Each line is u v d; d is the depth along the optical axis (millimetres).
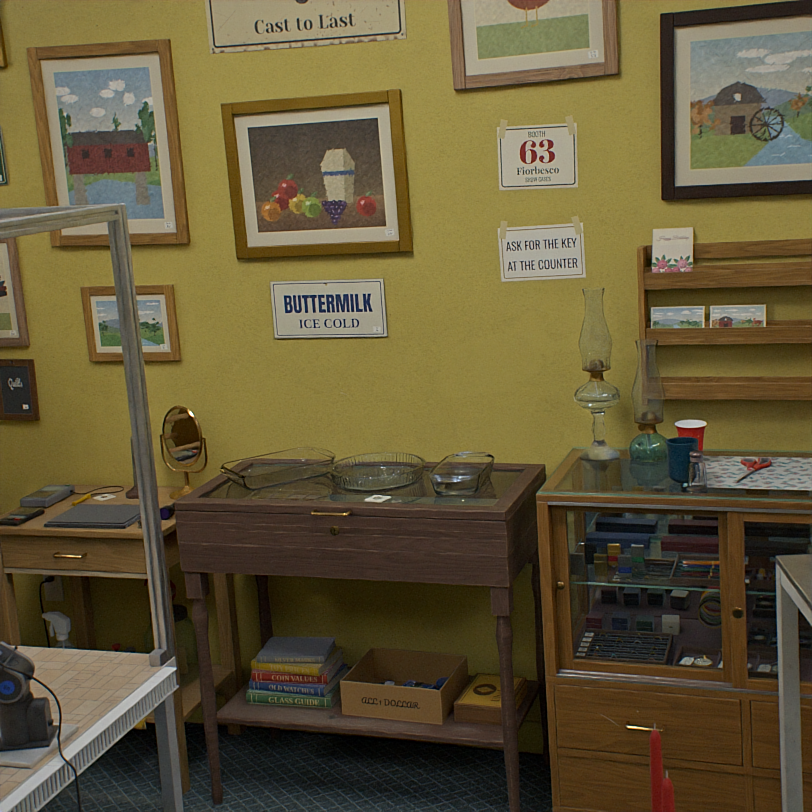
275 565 3559
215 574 4123
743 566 3176
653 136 3482
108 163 3998
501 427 3790
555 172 3583
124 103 3939
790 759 2719
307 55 3736
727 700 3257
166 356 4070
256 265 3926
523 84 3561
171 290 4015
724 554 3214
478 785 3803
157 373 4112
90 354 4153
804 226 3412
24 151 4090
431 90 3644
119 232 2644
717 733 3284
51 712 2625
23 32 4002
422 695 3617
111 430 4209
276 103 3773
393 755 4013
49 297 4175
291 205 3840
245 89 3817
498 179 3637
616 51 3446
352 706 3703
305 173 3805
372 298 3825
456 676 3722
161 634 2820
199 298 4009
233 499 3596
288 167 3817
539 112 3563
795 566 2599
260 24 3758
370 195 3756
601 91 3500
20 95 4052
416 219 3737
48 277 4160
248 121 3826
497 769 3886
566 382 3700
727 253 3474
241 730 4223
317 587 4095
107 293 4087
